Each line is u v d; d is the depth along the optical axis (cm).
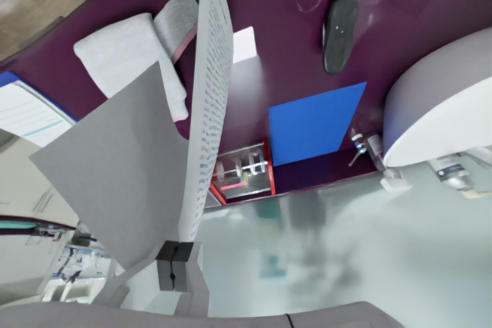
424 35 25.6
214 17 11.2
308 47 28.2
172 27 23.6
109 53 22.7
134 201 8.1
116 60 23.7
